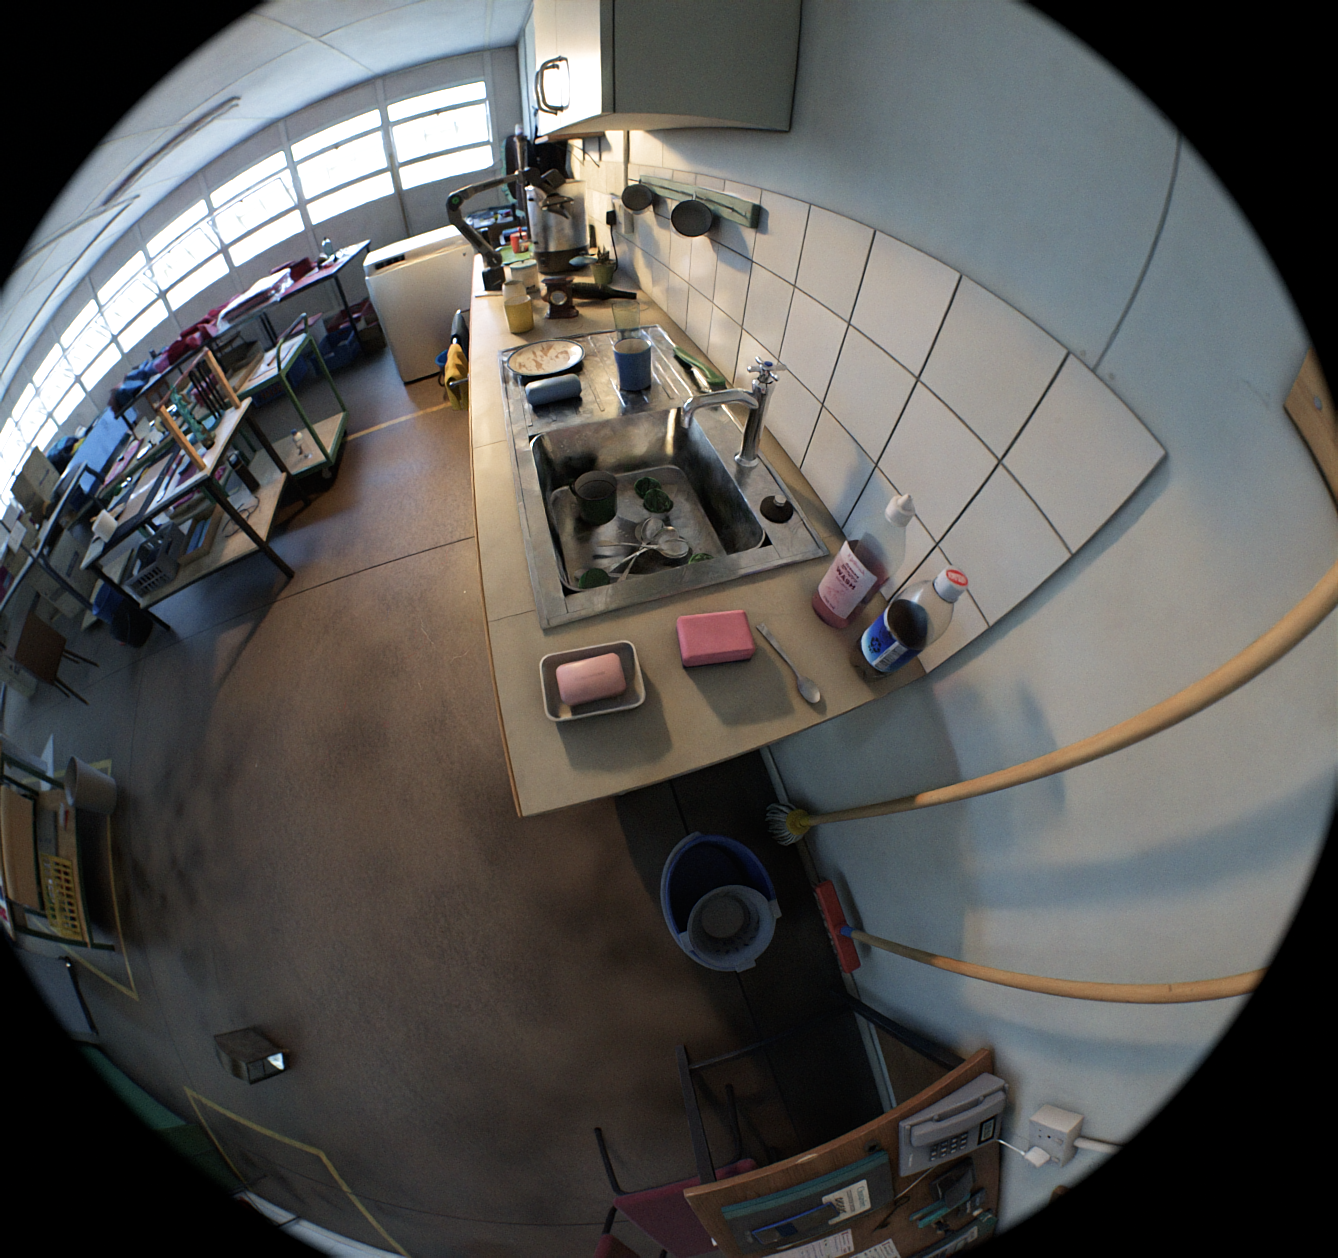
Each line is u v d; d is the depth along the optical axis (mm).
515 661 560
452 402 1033
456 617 1612
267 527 1531
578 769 491
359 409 2433
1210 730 132
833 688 543
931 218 279
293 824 1157
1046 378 250
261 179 1722
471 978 967
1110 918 207
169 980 586
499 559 644
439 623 1597
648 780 486
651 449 916
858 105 239
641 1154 620
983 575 411
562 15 221
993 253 237
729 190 575
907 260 340
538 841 1215
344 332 3067
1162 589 189
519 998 946
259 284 2148
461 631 1581
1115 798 242
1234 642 111
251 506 1591
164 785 1114
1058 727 330
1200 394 100
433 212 3224
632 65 252
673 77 276
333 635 1560
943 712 531
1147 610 209
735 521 766
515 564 639
